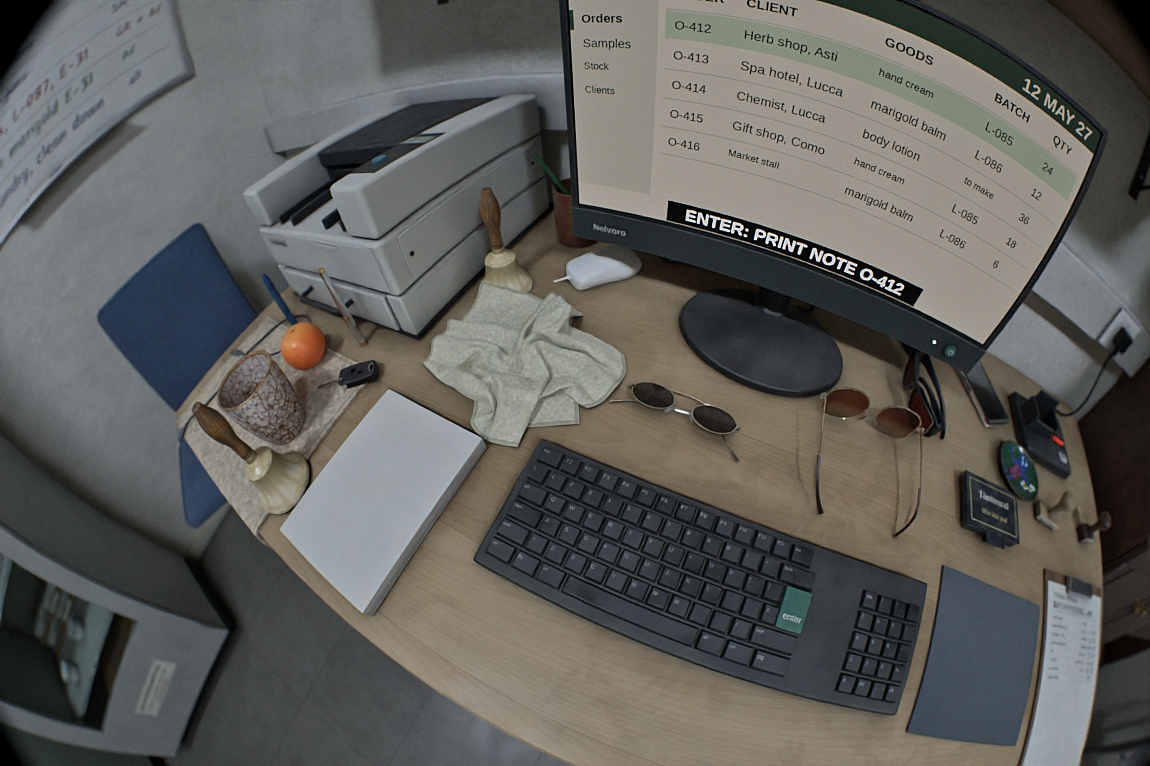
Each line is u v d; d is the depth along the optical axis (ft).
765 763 0.731
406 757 2.346
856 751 0.692
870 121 0.743
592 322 1.685
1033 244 0.636
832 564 0.984
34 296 0.879
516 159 1.750
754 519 1.163
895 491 1.165
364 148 1.419
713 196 1.199
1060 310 1.021
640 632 0.953
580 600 1.005
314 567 1.095
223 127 2.164
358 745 2.354
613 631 0.968
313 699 2.555
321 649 2.864
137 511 2.395
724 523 1.076
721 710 0.843
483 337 1.639
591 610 0.994
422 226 1.405
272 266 3.489
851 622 0.885
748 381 1.435
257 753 2.065
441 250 1.563
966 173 0.664
